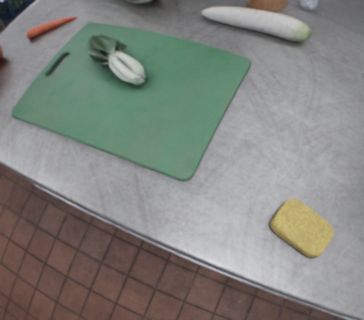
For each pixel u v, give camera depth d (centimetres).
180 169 47.7
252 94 55.5
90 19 56.8
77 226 129.7
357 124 57.7
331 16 69.0
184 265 133.3
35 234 124.7
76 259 125.6
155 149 48.0
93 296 122.6
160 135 48.8
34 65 50.9
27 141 46.0
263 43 60.4
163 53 54.1
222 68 54.8
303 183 51.7
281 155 52.6
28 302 115.1
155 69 52.6
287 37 60.1
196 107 51.3
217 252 46.3
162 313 125.9
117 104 49.3
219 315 129.5
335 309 46.6
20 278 117.3
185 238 46.2
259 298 134.2
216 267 46.1
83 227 130.1
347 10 72.1
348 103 59.0
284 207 46.2
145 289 127.6
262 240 47.9
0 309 110.2
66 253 125.4
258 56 58.9
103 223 132.3
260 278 46.2
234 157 51.1
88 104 48.5
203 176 49.3
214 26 60.1
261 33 61.5
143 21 58.1
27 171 44.6
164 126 49.4
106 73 51.0
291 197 50.7
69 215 130.4
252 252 47.2
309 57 61.4
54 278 121.1
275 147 52.8
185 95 51.7
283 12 65.7
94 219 132.1
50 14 56.4
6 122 46.3
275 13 56.6
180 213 47.1
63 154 46.6
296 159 52.8
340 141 55.6
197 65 54.2
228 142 51.7
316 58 61.7
